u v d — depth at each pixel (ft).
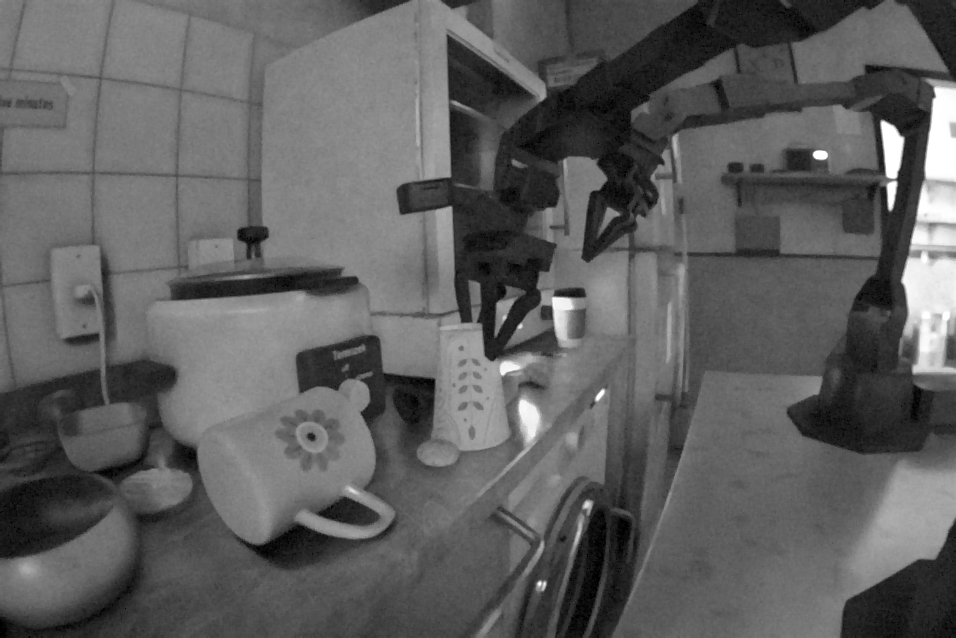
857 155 6.170
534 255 1.278
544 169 1.443
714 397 2.123
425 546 0.923
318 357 1.271
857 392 1.416
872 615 0.581
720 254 7.672
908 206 1.331
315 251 2.345
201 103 2.169
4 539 0.605
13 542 0.623
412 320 2.110
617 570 3.775
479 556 1.533
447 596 1.639
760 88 1.371
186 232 2.193
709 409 1.967
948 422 1.279
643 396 3.463
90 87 1.569
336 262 2.283
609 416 3.282
